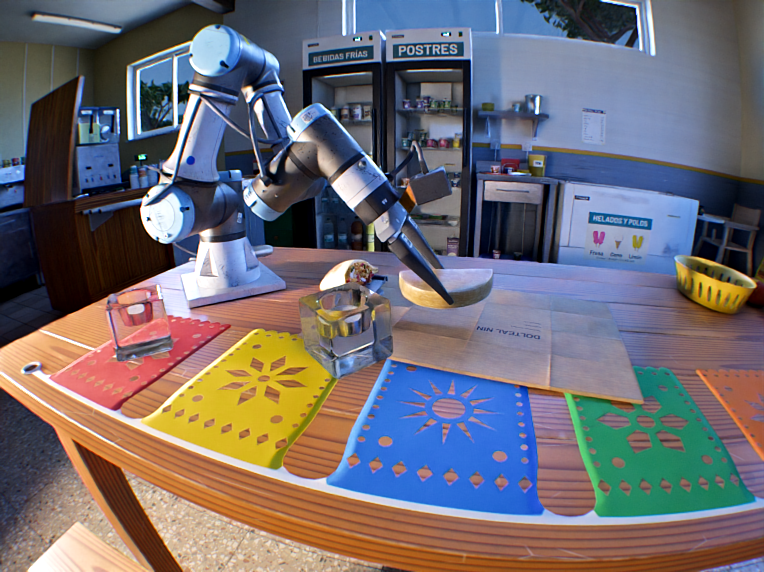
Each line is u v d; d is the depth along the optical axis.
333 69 2.412
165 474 0.251
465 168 2.443
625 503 0.207
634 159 2.584
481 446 0.286
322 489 0.246
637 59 2.282
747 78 1.871
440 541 0.202
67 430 0.299
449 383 0.378
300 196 0.501
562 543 0.188
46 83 2.993
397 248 0.434
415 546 0.200
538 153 2.813
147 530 0.546
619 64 2.351
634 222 2.189
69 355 0.408
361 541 0.210
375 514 0.225
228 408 0.334
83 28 2.817
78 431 0.287
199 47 0.397
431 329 0.492
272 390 0.367
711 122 2.230
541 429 0.300
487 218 3.110
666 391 0.328
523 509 0.220
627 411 0.308
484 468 0.262
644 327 0.484
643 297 0.605
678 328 0.472
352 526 0.216
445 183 0.427
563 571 0.179
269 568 0.788
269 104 0.526
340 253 0.921
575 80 2.517
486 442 0.290
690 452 0.238
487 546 0.195
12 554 0.577
